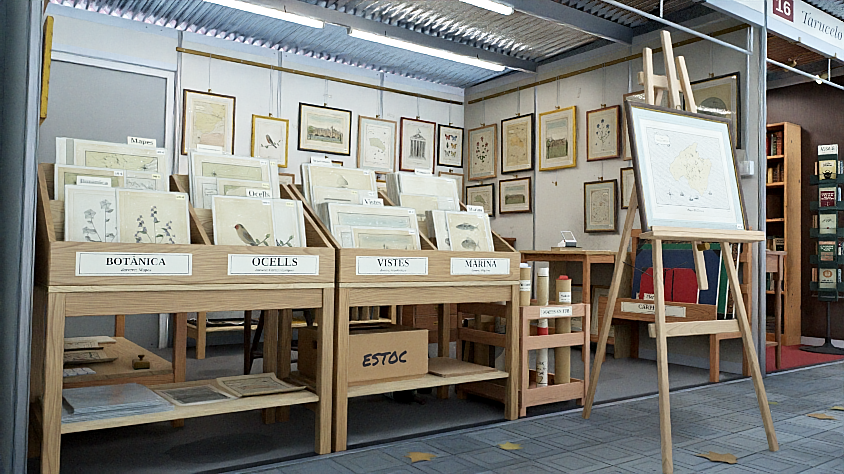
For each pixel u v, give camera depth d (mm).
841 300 5557
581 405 3227
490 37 5218
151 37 4856
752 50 4150
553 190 5575
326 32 5069
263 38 5263
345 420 2422
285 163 5431
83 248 1923
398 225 2730
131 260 1998
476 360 3313
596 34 4773
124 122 4737
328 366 2384
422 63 5845
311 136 5577
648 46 4852
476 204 6349
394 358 2676
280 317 2837
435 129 6329
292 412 2986
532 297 5782
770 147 5945
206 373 3902
